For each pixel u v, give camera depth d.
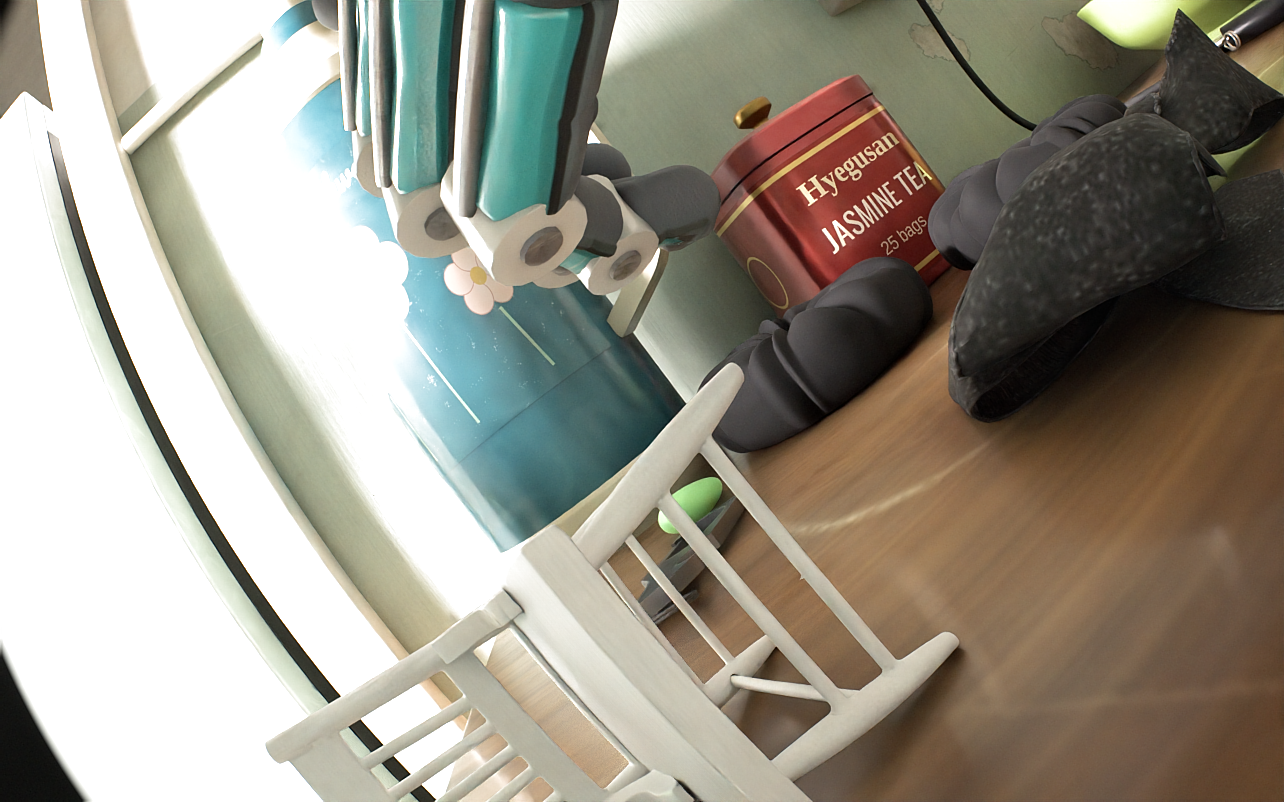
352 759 0.080
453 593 0.413
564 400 0.305
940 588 0.106
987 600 0.094
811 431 0.266
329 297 0.314
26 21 1.381
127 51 0.388
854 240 0.364
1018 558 0.098
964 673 0.082
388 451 0.415
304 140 0.292
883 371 0.274
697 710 0.069
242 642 0.388
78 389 0.373
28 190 0.369
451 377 0.297
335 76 0.294
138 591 0.369
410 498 0.415
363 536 0.404
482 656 0.412
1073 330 0.154
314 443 0.404
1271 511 0.063
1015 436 0.137
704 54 0.491
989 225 0.276
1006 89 0.545
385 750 0.082
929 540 0.124
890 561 0.127
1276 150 0.154
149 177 0.389
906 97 0.522
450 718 0.088
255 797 0.367
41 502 0.349
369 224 0.294
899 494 0.153
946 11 0.542
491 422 0.298
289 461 0.398
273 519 0.390
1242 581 0.059
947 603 0.100
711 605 0.167
